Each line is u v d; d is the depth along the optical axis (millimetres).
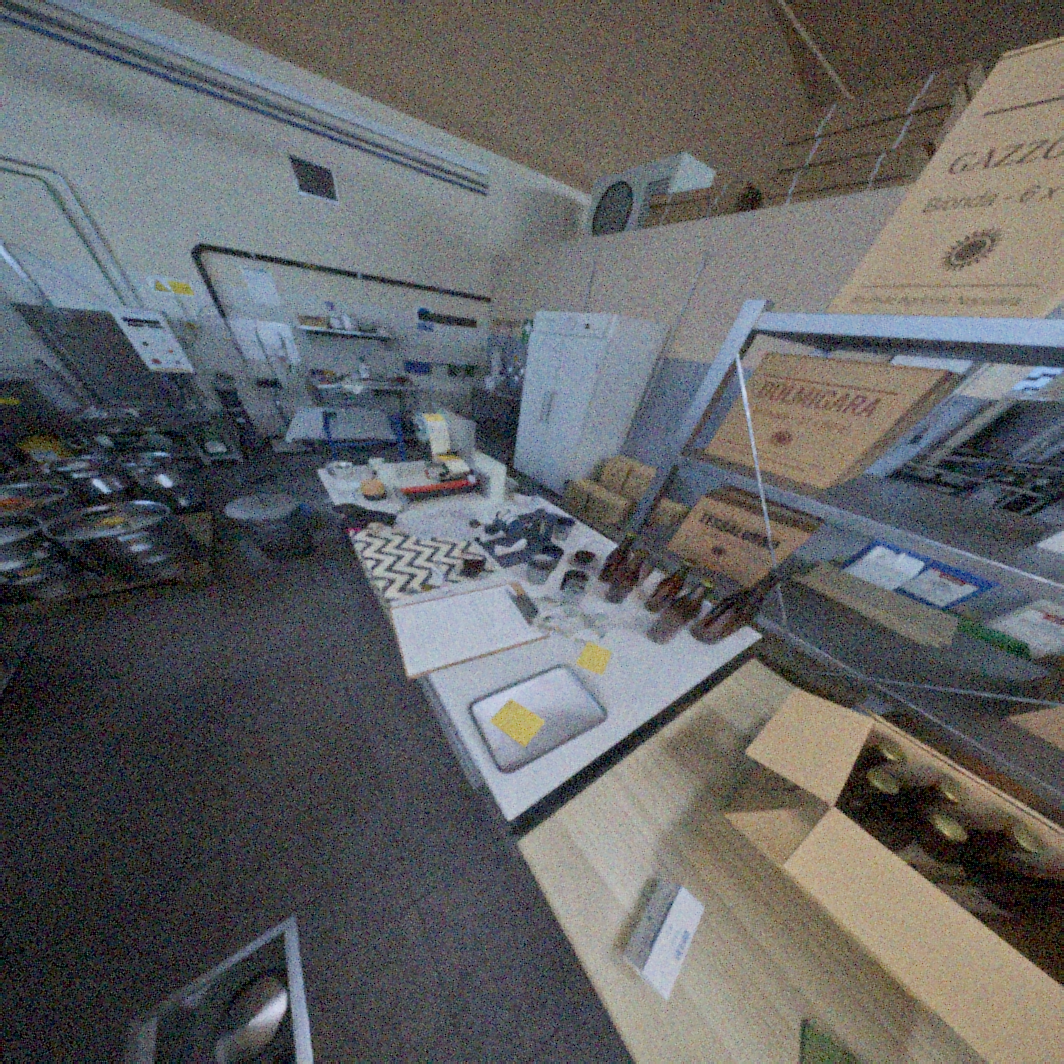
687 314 2213
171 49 1968
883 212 1446
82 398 2643
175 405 3059
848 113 1657
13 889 827
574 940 396
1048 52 372
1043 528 624
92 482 1813
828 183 1785
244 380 3233
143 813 973
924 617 798
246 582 1819
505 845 1001
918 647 748
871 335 485
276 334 3105
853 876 327
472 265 3491
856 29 3226
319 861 928
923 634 757
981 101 410
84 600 1576
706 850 482
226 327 2911
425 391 4182
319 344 3324
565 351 2439
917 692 637
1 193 2037
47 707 1184
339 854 945
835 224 1566
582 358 2338
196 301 2728
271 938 807
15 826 921
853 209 1508
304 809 1021
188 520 2052
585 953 388
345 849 955
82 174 2120
